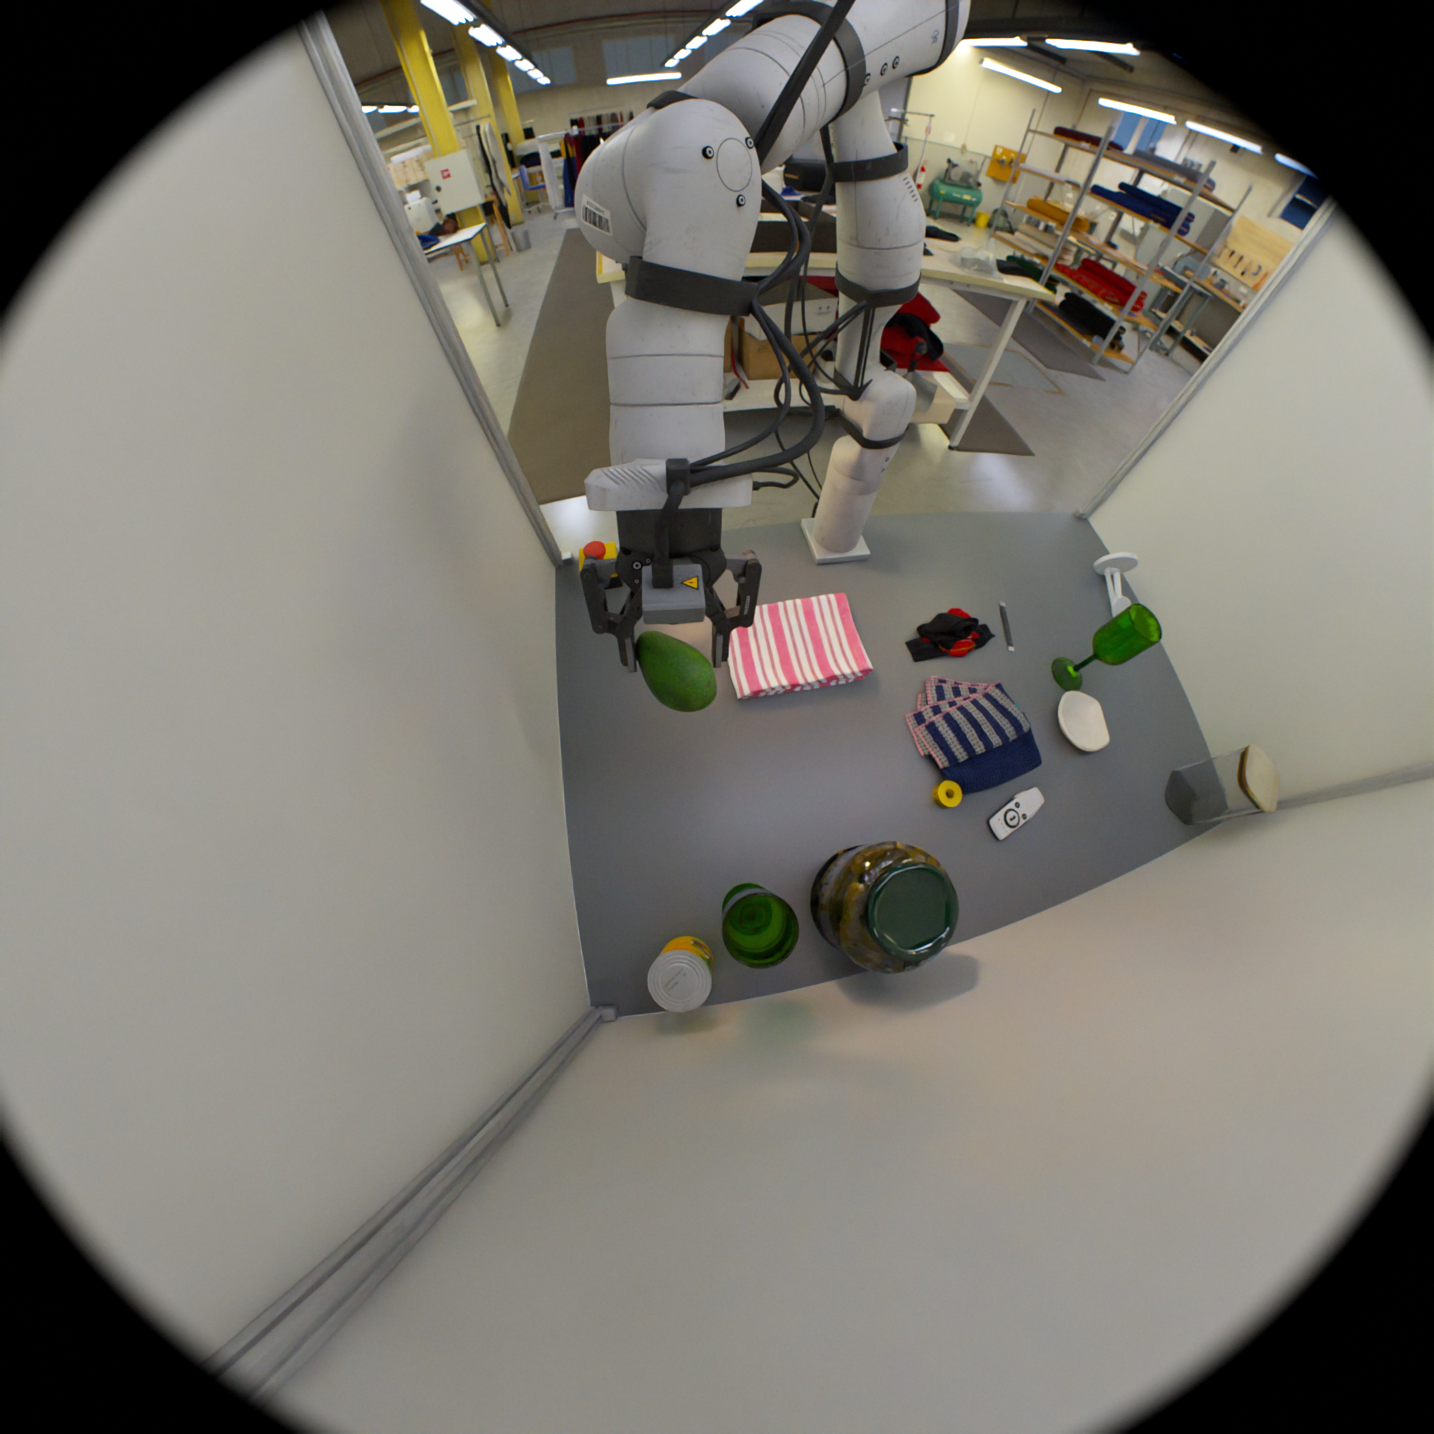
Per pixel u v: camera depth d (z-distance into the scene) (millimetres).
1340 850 223
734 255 147
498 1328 81
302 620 189
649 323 163
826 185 218
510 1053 306
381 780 245
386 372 257
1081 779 600
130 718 91
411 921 242
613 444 221
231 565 140
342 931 182
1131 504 670
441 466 360
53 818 59
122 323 60
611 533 1693
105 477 73
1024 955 401
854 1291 93
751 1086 289
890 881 389
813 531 746
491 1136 216
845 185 220
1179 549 589
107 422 68
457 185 2541
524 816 470
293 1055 125
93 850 71
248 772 145
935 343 1654
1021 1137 149
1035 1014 270
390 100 4188
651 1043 412
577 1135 238
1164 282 1624
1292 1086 80
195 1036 87
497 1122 229
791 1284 102
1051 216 2135
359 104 116
